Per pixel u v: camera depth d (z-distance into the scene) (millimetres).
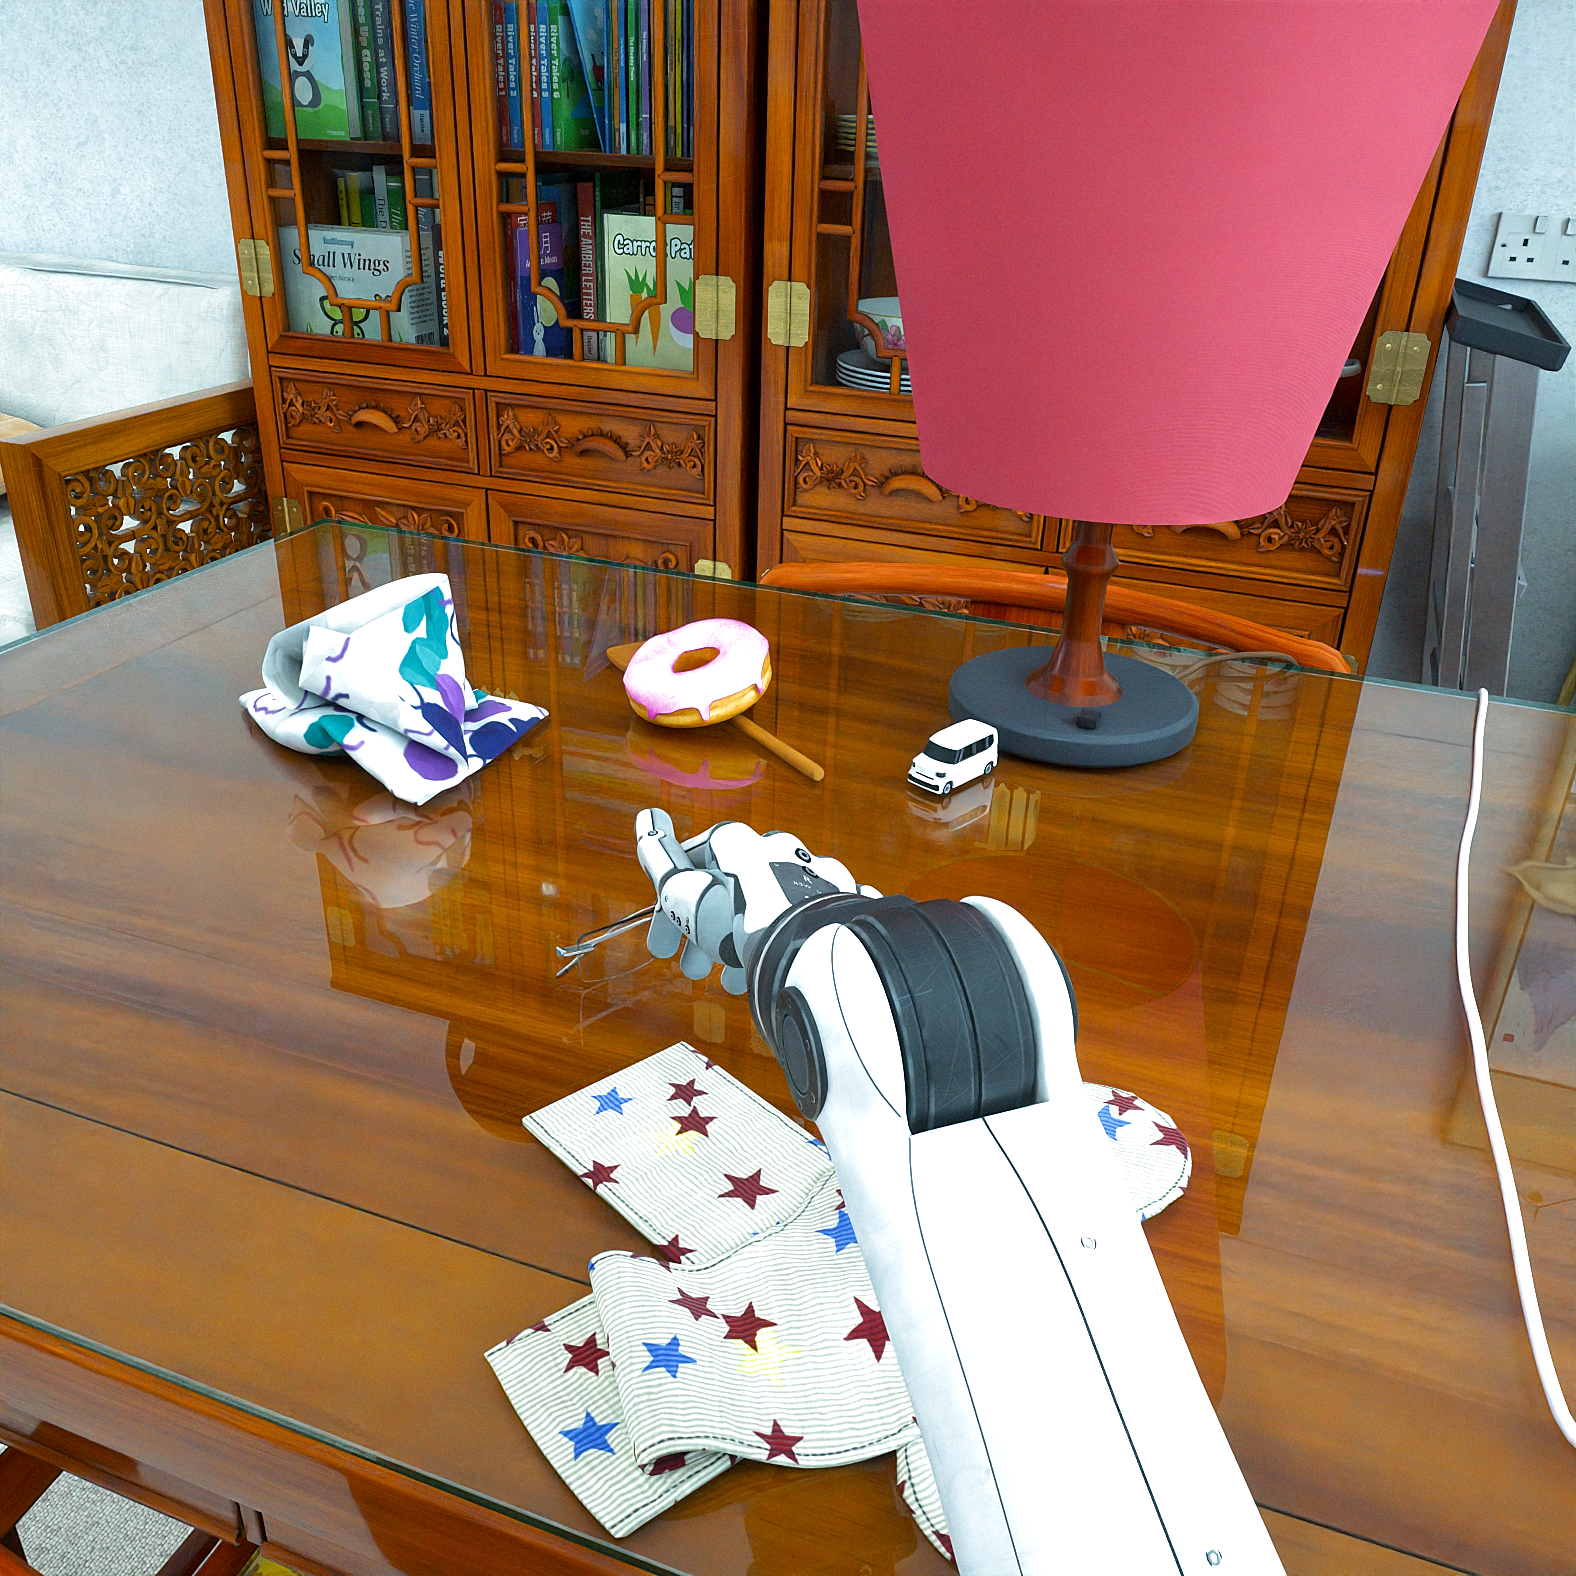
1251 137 674
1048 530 1952
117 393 2635
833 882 543
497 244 2072
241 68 2104
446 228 2091
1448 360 1978
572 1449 443
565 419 2158
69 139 2737
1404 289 1677
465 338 2155
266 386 2323
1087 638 942
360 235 2196
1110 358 746
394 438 2284
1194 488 792
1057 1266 334
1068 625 944
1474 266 1984
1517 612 2150
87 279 2616
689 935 523
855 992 365
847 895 458
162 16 2557
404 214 2356
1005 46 682
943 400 827
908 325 842
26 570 2135
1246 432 778
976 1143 360
